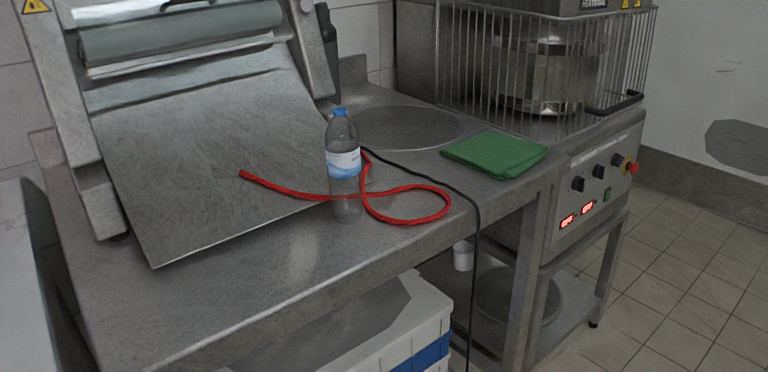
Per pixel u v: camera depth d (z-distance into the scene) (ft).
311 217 2.478
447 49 4.249
